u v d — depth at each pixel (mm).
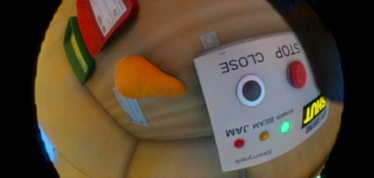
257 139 100
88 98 229
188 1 92
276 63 86
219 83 113
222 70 111
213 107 117
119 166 248
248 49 97
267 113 95
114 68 167
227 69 108
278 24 82
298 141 70
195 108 210
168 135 309
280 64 84
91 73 182
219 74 112
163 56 146
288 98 82
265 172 124
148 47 138
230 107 111
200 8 98
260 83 94
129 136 368
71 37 95
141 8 98
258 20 91
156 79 131
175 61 150
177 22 113
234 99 108
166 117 243
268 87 93
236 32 111
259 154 98
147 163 283
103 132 254
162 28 119
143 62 122
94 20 92
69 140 96
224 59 109
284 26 79
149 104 220
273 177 98
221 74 111
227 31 113
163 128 282
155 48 139
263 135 93
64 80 123
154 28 119
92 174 115
